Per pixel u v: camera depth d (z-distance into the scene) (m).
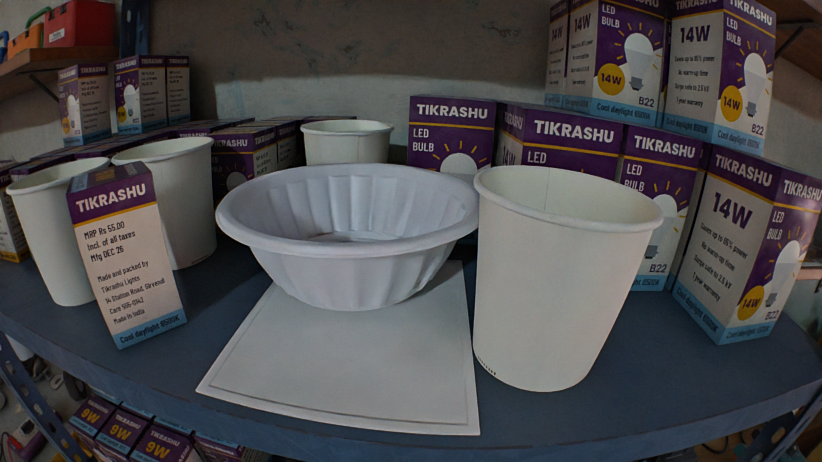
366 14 0.425
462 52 0.441
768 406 0.134
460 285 0.265
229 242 0.310
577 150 0.224
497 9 0.415
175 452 0.296
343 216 0.302
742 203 0.176
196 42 0.436
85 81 0.274
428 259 0.197
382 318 0.222
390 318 0.222
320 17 0.427
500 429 0.145
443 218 0.269
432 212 0.281
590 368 0.175
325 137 0.314
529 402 0.161
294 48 0.444
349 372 0.175
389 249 0.158
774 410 0.137
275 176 0.268
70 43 0.312
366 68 0.454
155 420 0.329
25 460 0.270
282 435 0.139
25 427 0.309
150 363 0.154
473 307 0.241
